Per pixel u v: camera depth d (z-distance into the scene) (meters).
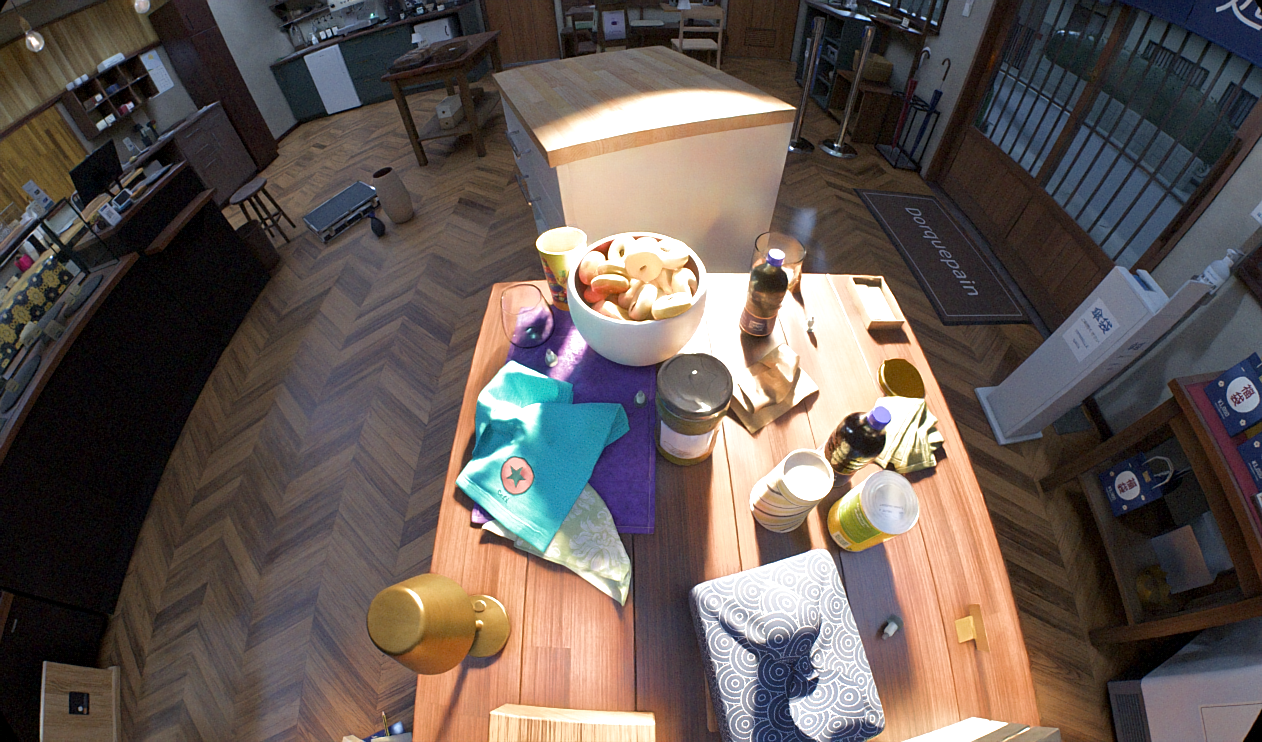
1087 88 1.093
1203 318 0.744
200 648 0.865
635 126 0.807
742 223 1.139
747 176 1.007
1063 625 0.844
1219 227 0.635
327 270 2.045
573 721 0.317
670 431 0.466
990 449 1.269
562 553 0.470
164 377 1.321
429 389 1.531
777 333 0.671
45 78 1.005
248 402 1.508
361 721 0.826
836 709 0.255
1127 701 0.555
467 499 0.517
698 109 0.867
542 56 4.396
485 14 3.852
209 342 1.607
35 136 1.066
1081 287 1.376
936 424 0.553
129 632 0.826
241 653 0.887
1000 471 1.212
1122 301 0.752
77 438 0.852
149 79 1.826
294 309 1.866
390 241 2.157
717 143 0.892
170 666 0.797
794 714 0.259
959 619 0.383
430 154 2.854
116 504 0.992
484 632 0.406
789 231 2.057
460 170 2.623
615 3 1.697
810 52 2.137
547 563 0.468
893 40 2.448
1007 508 1.125
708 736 0.343
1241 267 0.563
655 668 0.392
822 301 0.713
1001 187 1.859
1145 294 0.692
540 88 1.015
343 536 1.173
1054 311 1.556
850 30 2.520
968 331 1.621
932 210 2.222
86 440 0.893
